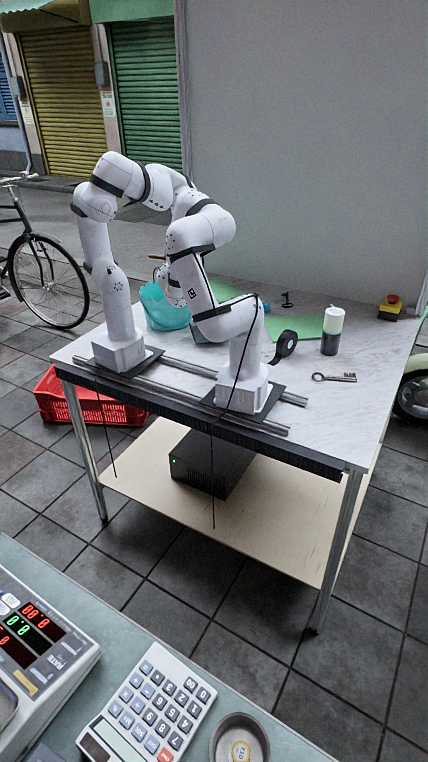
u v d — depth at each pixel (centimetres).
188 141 165.1
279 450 101.9
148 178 103.5
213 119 157.2
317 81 135.1
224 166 164.3
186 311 147.2
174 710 63.0
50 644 66.8
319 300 167.2
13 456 218.5
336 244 158.5
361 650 141.6
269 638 145.1
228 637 145.5
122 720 62.0
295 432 104.7
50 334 325.0
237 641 144.4
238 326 93.3
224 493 161.8
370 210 146.8
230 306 92.0
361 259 156.9
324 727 124.9
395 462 210.5
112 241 513.8
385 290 158.4
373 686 133.1
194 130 162.9
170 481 173.2
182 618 151.0
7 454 219.8
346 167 143.6
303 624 148.6
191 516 159.1
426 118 126.4
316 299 168.0
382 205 144.2
